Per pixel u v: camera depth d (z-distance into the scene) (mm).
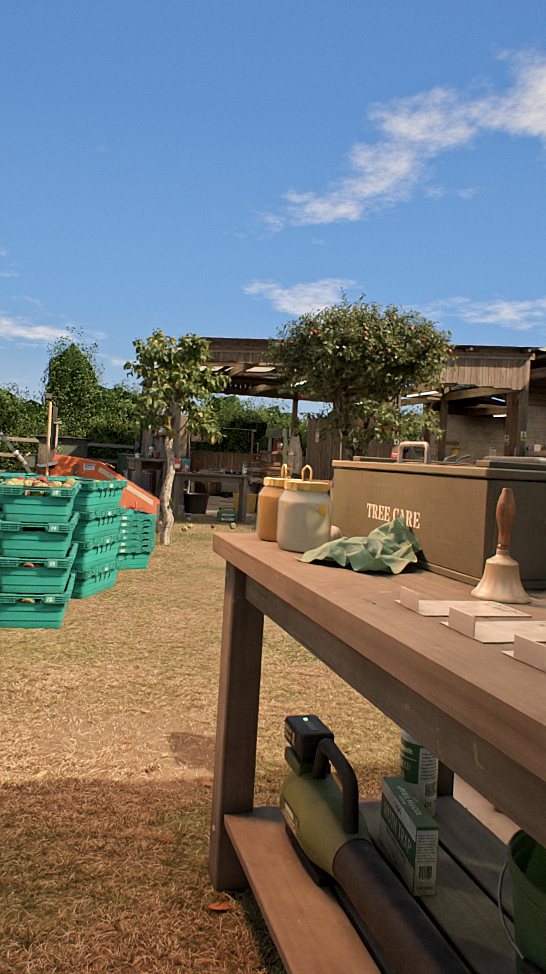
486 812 1957
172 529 8731
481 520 1056
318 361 9155
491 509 1048
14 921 1387
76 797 1897
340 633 864
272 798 1976
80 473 7884
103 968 1291
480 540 1055
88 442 15903
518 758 525
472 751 677
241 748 1535
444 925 1193
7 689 2728
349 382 10435
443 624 790
